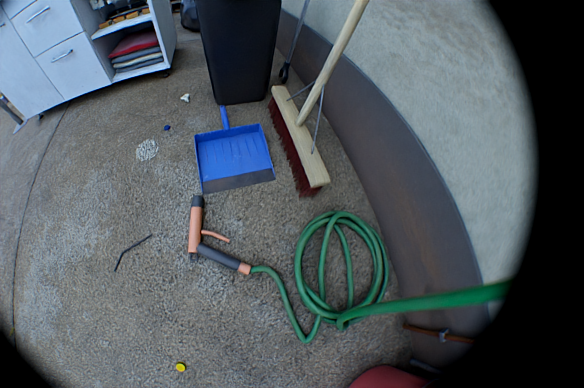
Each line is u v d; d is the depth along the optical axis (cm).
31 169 60.5
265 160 61.9
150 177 59.1
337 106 63.7
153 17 60.2
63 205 52.0
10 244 39.7
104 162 62.4
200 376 28.2
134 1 76.1
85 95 89.7
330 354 30.6
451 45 18.3
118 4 73.8
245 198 55.4
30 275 35.6
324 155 63.5
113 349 29.3
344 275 42.3
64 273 39.1
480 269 15.7
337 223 50.5
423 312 27.0
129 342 31.4
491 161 15.6
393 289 38.0
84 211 51.4
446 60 20.6
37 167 61.1
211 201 54.8
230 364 30.6
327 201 54.4
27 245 41.3
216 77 62.9
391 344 28.8
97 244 45.9
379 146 46.2
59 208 51.2
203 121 72.3
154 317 36.4
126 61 78.6
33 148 68.1
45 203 51.7
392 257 42.5
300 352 31.8
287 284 42.2
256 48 54.7
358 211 52.2
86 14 50.6
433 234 28.8
